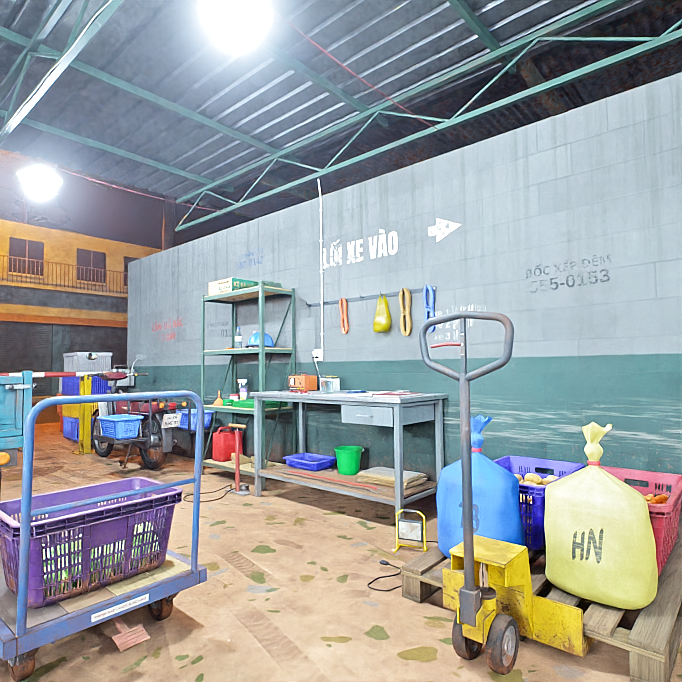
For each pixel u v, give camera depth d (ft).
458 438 10.909
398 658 5.570
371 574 7.839
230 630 6.211
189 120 13.439
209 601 6.995
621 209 8.845
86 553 5.588
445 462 11.111
